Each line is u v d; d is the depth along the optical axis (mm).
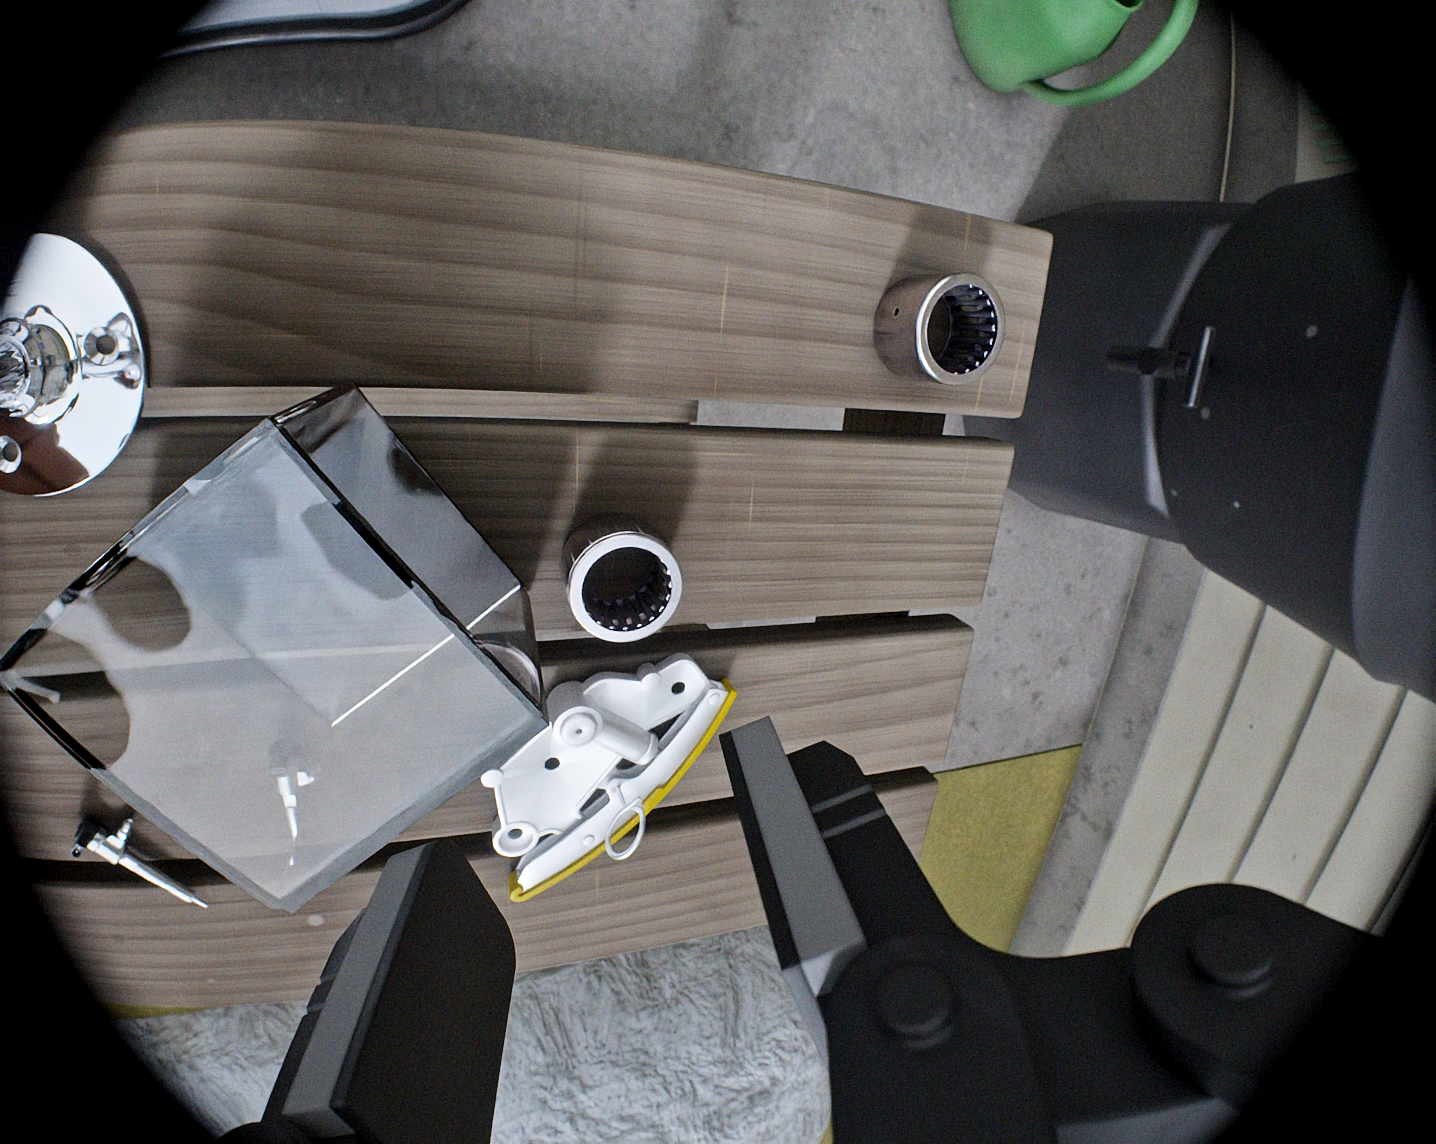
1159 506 684
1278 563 517
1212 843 989
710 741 249
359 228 159
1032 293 228
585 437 196
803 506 228
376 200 158
